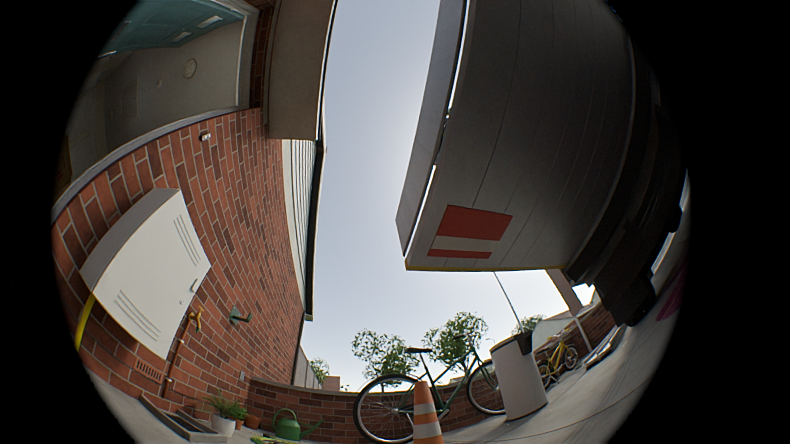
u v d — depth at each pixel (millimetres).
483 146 475
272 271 2100
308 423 1088
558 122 398
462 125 444
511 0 187
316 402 1287
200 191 814
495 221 626
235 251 1270
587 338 1437
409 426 1164
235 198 1217
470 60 339
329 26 1079
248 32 877
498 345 1133
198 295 801
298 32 1054
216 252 1018
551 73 306
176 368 456
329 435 1024
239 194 1268
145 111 1169
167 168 531
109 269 158
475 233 654
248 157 1310
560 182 530
